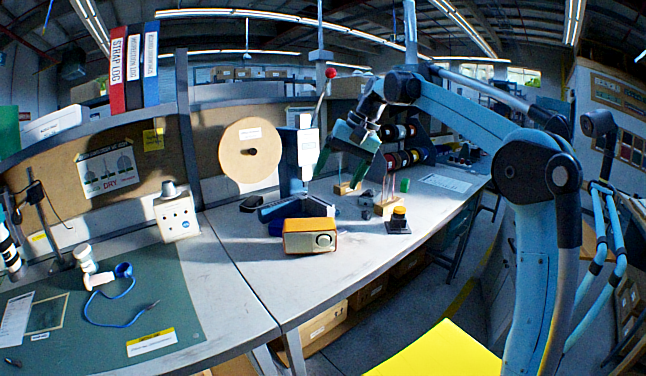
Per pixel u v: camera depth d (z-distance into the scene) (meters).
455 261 1.552
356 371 1.048
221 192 1.031
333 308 1.112
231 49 4.913
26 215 0.403
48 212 0.502
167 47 4.495
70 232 0.578
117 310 0.384
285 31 5.092
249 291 0.522
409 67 2.345
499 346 0.959
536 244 0.124
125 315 0.379
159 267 0.569
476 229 2.385
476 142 0.221
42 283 0.342
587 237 0.725
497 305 1.131
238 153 0.663
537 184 0.108
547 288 0.111
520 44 4.112
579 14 0.827
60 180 0.531
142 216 0.810
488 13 3.121
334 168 1.433
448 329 0.439
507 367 0.125
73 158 0.560
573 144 2.452
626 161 1.442
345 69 8.898
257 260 0.639
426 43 6.037
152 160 0.813
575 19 0.985
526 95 4.612
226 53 5.602
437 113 0.281
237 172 0.679
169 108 0.579
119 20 2.486
